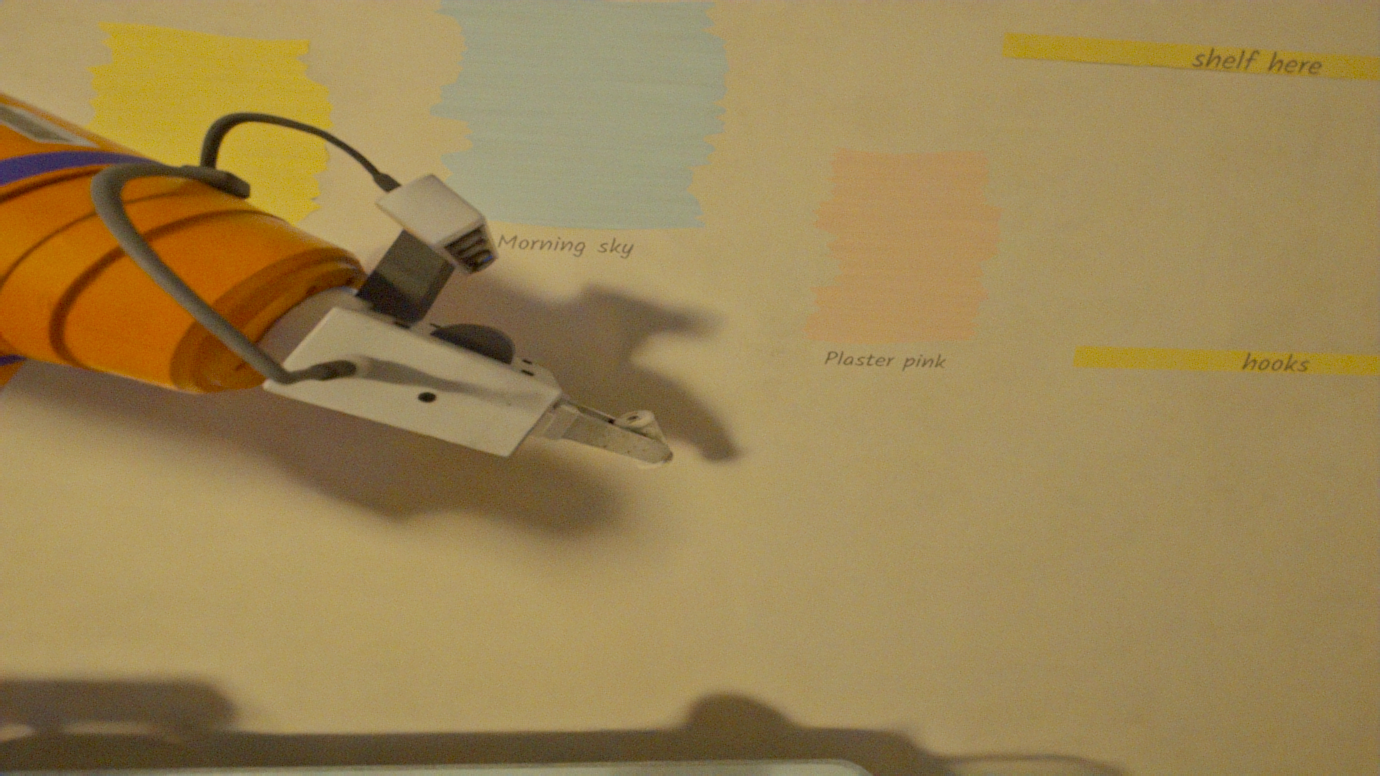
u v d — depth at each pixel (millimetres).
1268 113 314
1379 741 369
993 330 320
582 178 297
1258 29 308
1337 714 365
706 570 328
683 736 340
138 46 277
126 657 315
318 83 284
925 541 334
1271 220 322
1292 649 357
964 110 304
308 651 321
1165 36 306
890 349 318
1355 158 320
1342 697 363
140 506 305
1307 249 325
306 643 320
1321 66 312
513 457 314
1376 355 335
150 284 115
